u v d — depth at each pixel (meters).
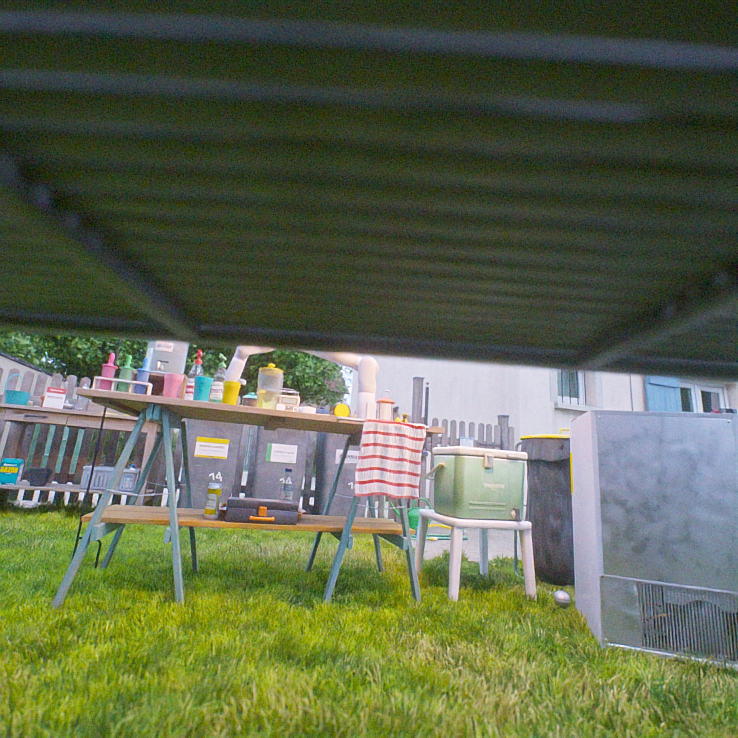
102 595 1.554
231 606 1.508
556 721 0.991
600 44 0.161
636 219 0.265
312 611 1.596
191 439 3.171
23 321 0.563
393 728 0.901
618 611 1.425
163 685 0.968
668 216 0.260
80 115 0.216
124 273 0.378
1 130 0.231
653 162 0.222
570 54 0.167
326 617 1.520
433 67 0.176
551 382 5.059
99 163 0.256
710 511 1.419
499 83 0.180
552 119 0.197
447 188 0.252
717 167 0.221
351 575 2.134
